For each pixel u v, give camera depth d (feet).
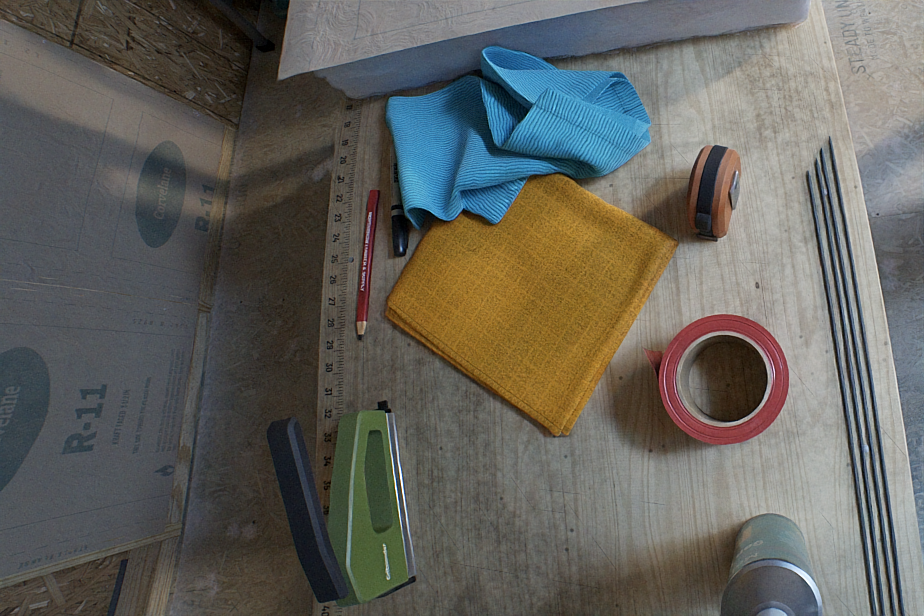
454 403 1.802
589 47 2.000
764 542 1.297
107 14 4.261
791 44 2.049
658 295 1.847
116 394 4.017
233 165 5.203
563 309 1.811
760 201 1.902
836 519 1.635
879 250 4.507
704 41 2.077
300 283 4.808
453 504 1.718
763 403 1.547
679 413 1.556
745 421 1.538
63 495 3.693
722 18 1.949
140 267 4.270
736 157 1.739
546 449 1.746
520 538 1.679
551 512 1.695
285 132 5.249
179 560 4.247
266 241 4.949
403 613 1.638
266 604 4.110
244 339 4.711
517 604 1.628
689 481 1.694
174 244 4.575
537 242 1.871
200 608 4.138
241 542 4.248
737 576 1.124
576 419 1.748
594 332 1.783
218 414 4.547
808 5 1.982
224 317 4.782
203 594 4.164
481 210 1.877
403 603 1.646
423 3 1.873
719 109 2.000
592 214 1.881
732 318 1.614
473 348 1.796
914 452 4.100
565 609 1.616
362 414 1.638
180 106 4.750
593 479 1.713
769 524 1.495
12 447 3.508
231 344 4.708
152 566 4.131
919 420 4.157
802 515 1.645
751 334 1.598
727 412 1.739
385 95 2.134
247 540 4.249
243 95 5.397
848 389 1.730
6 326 3.528
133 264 4.224
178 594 4.179
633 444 1.733
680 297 1.840
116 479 3.955
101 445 3.900
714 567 1.623
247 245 4.955
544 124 1.775
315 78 5.390
